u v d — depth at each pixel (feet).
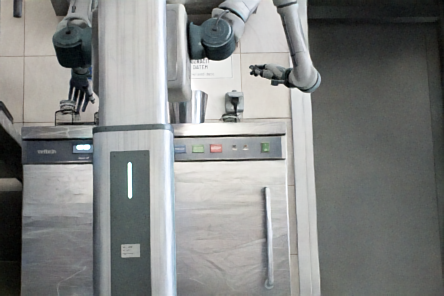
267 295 8.815
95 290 7.390
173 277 7.422
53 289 8.732
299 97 11.838
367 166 18.126
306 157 11.721
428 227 17.955
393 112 18.357
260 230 8.929
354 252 17.795
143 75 7.702
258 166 9.047
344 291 17.646
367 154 18.172
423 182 18.118
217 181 9.000
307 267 11.433
